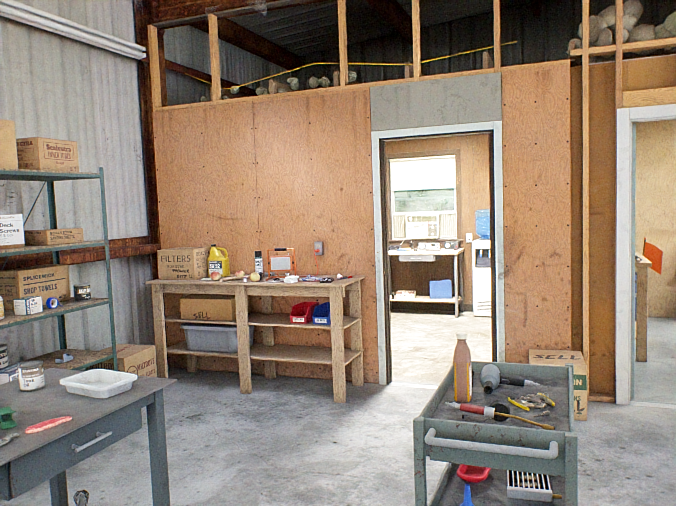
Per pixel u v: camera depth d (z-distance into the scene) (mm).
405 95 4547
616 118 4041
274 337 5174
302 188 4940
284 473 3308
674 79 3971
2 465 1661
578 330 4344
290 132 4932
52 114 4620
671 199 6867
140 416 2179
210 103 5206
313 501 2983
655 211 6939
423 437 1752
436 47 7864
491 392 2045
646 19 6945
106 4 5168
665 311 6999
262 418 4179
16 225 3626
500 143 4319
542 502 1998
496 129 4320
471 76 4354
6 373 3492
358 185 4756
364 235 4778
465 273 7819
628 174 4029
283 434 3872
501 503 2001
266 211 5085
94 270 5025
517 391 2127
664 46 3953
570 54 4113
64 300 4154
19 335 4366
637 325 5203
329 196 4857
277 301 5129
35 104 4507
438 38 7843
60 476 2524
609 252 4218
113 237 5243
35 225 4470
